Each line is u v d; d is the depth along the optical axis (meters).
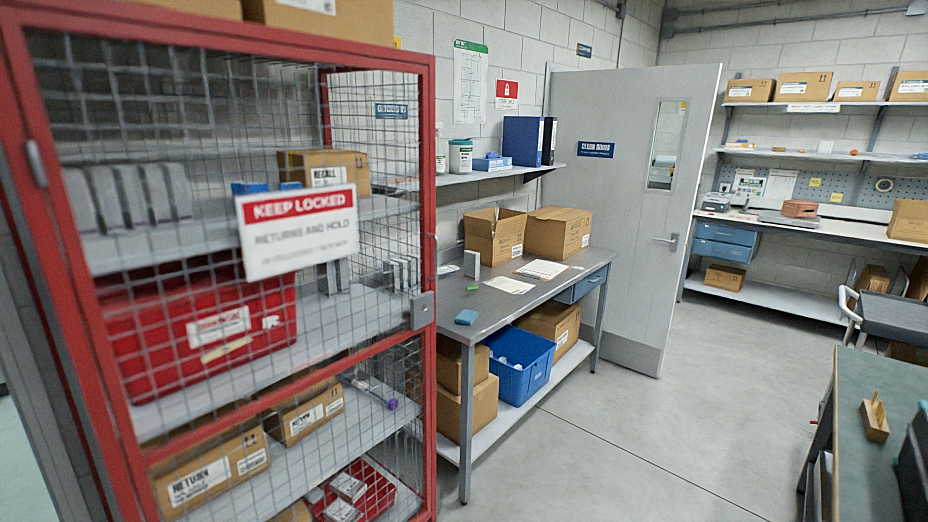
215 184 1.488
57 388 1.278
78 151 1.199
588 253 2.742
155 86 1.298
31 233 0.705
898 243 3.132
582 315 3.270
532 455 2.305
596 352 2.996
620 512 1.980
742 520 1.953
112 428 0.857
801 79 3.583
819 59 3.721
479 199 2.683
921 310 2.041
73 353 0.782
